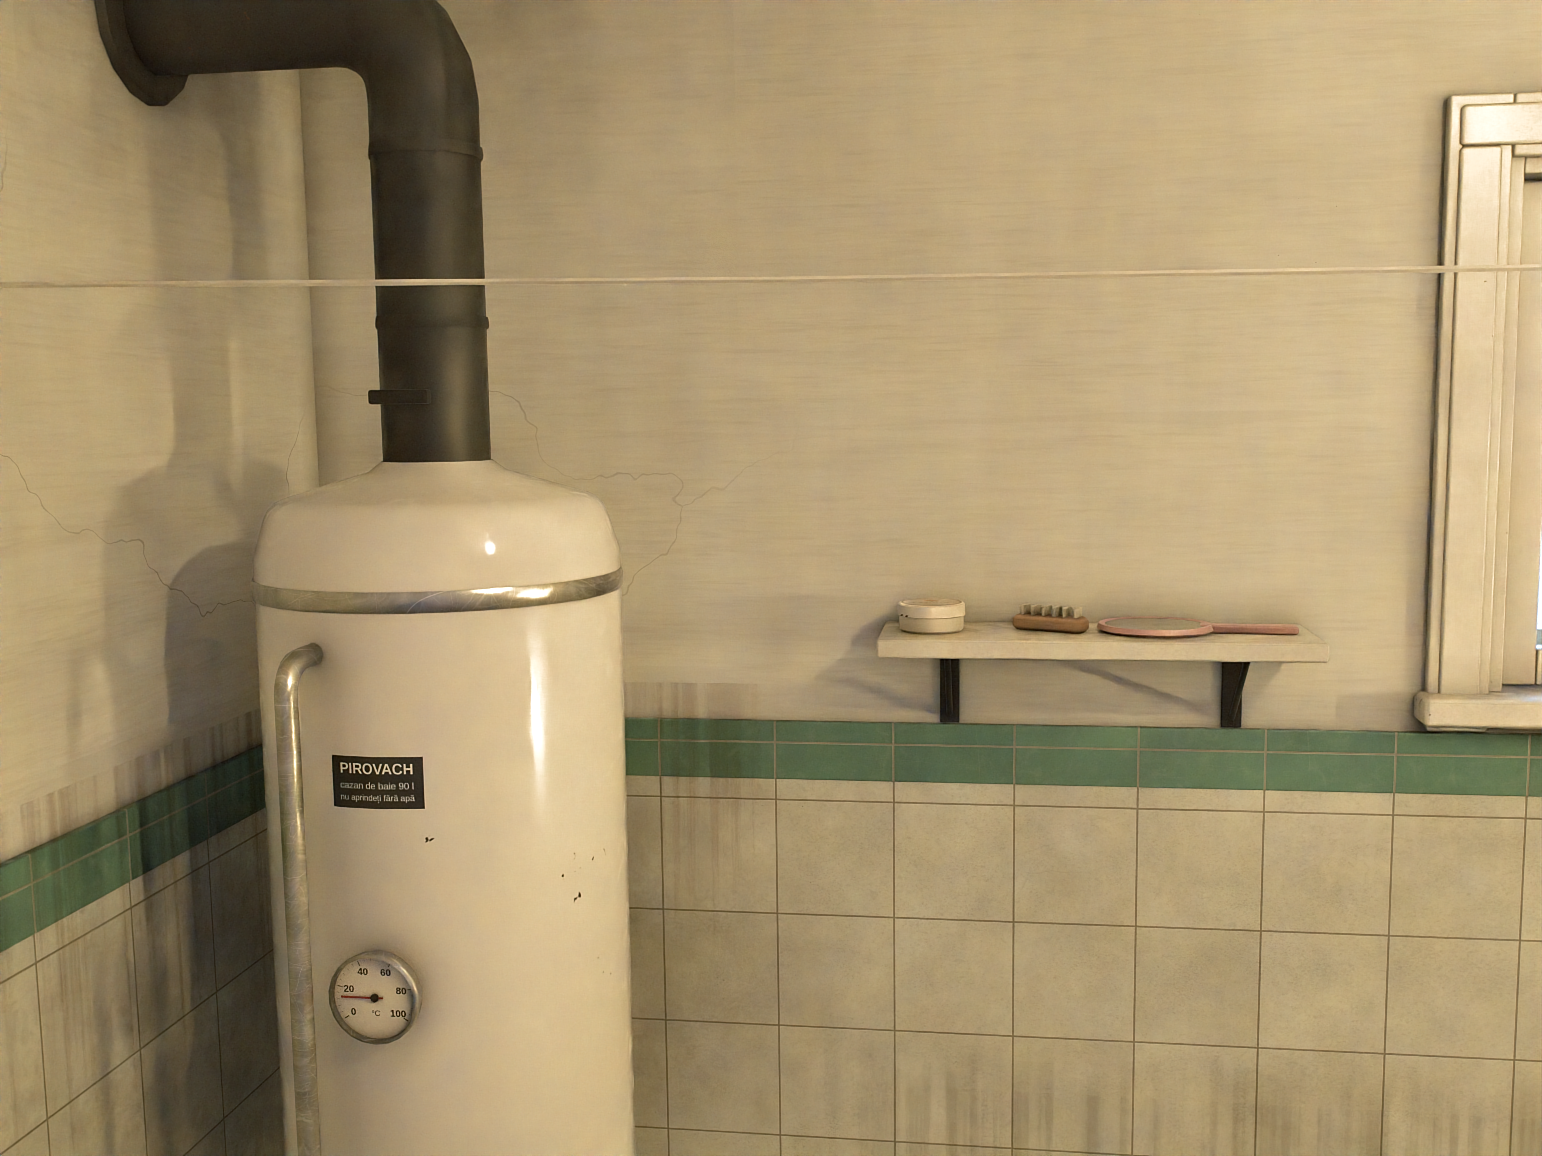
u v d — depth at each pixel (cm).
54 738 137.4
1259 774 177.4
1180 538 176.6
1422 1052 178.7
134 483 150.0
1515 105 164.1
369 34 142.6
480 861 139.2
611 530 152.4
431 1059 140.1
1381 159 168.6
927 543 181.0
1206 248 172.4
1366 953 178.3
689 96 178.8
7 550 130.7
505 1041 141.9
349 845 138.6
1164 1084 183.6
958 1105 187.7
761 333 180.9
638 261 182.0
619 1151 154.7
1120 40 171.1
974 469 179.1
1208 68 170.1
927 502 180.4
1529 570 174.3
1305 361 172.3
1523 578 174.5
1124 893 181.6
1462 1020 177.6
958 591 181.1
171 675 157.0
